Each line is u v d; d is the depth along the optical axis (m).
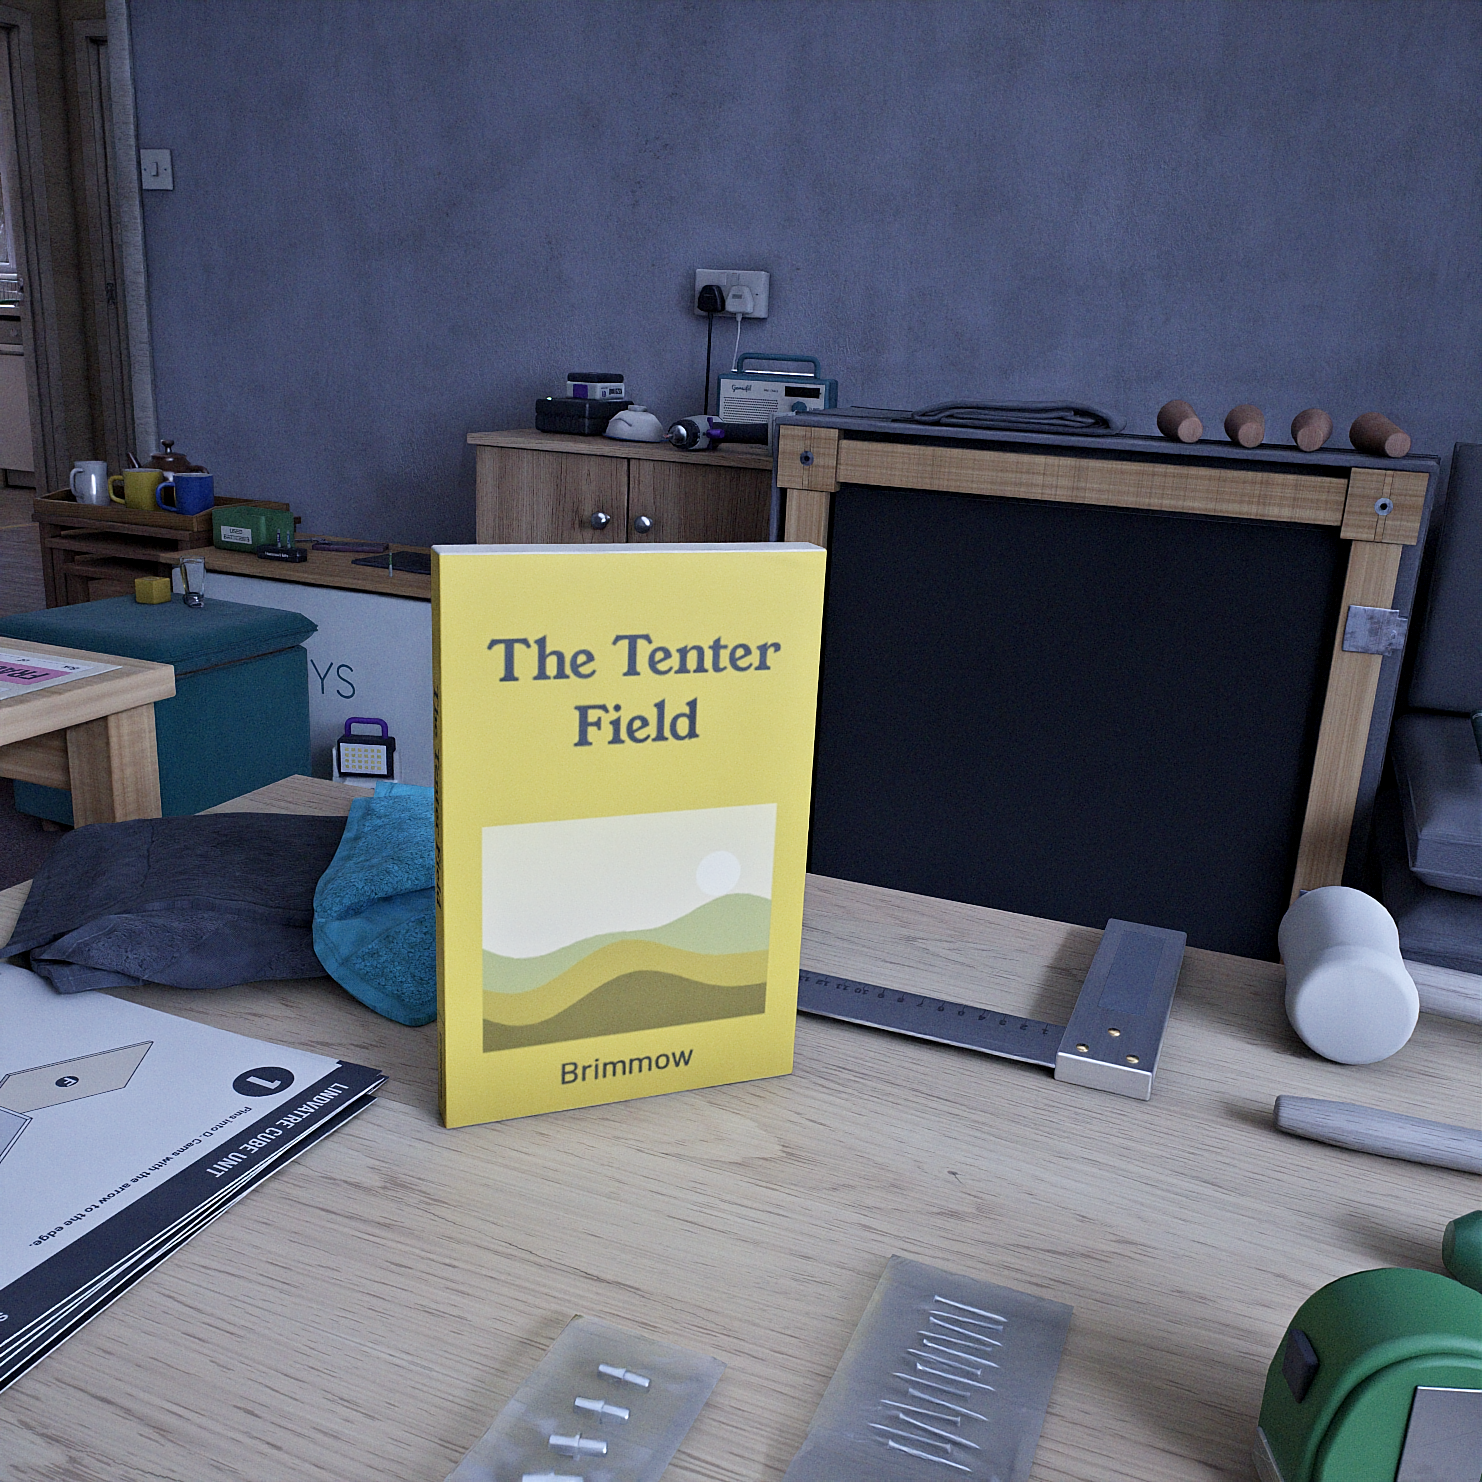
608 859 0.553
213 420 3.289
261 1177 0.518
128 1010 0.625
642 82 2.706
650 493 2.415
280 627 2.575
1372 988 0.631
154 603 2.624
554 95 2.779
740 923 0.584
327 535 3.246
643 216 2.771
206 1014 0.642
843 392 2.705
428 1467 0.395
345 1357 0.435
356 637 2.698
